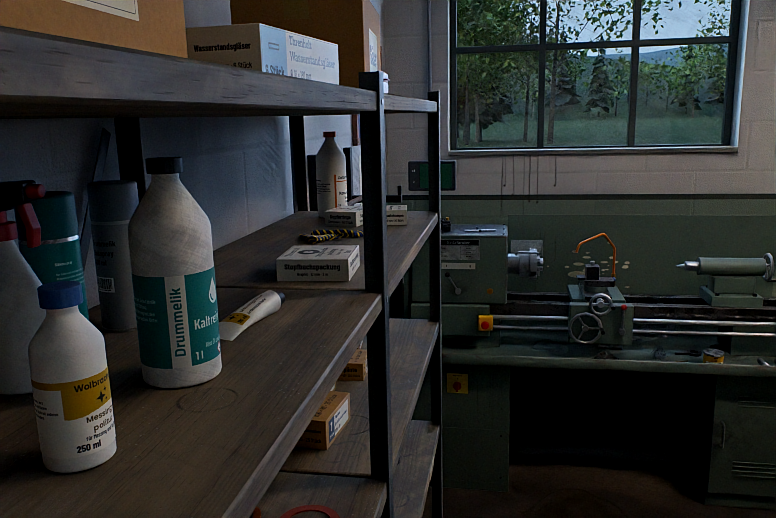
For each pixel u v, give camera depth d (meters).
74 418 0.543
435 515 2.237
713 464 3.095
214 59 0.723
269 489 1.155
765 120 3.449
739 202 3.552
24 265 0.710
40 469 0.561
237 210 1.702
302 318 0.968
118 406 0.682
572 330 3.082
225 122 1.623
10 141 0.920
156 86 0.383
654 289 3.497
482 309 3.188
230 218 1.659
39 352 0.532
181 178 1.406
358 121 3.019
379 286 1.112
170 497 0.514
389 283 1.170
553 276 3.576
